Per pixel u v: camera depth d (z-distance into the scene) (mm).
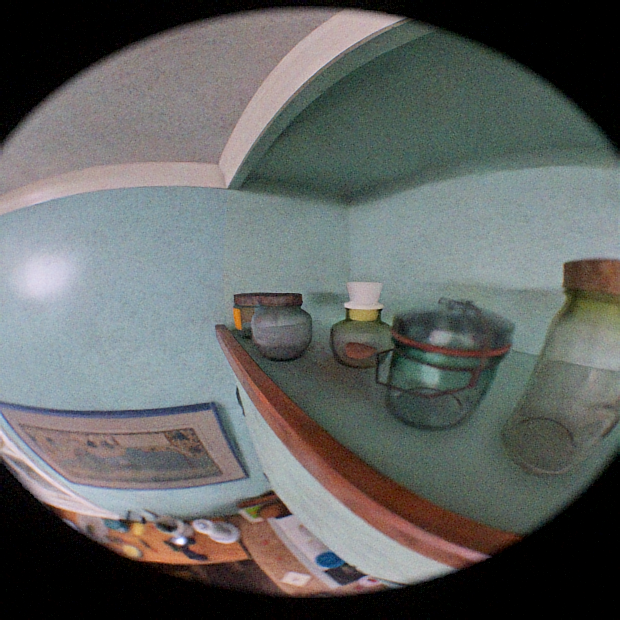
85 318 224
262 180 360
